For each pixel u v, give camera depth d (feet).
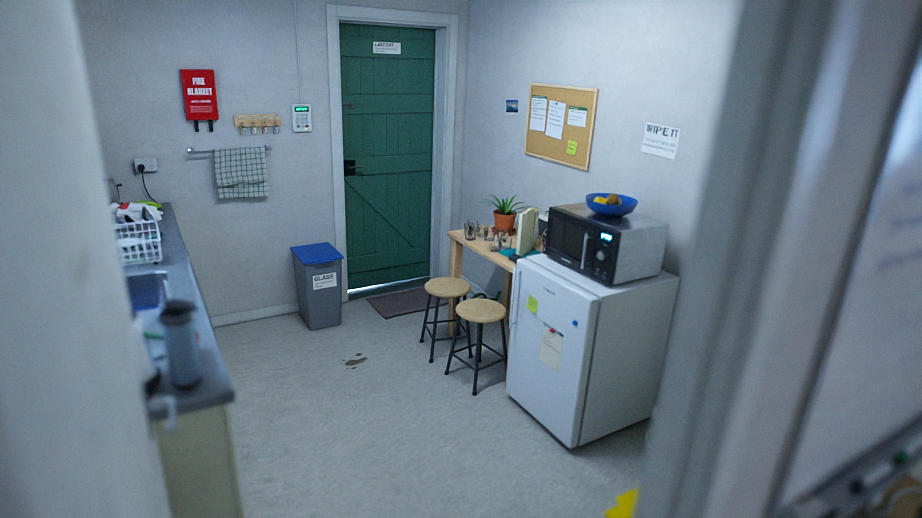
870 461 3.909
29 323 1.698
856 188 2.585
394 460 8.419
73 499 1.897
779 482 3.276
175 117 10.459
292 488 7.791
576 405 8.323
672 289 8.587
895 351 3.556
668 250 8.895
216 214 11.435
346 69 12.351
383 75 12.833
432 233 14.816
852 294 2.883
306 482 7.912
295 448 8.579
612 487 8.058
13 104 1.839
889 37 2.291
